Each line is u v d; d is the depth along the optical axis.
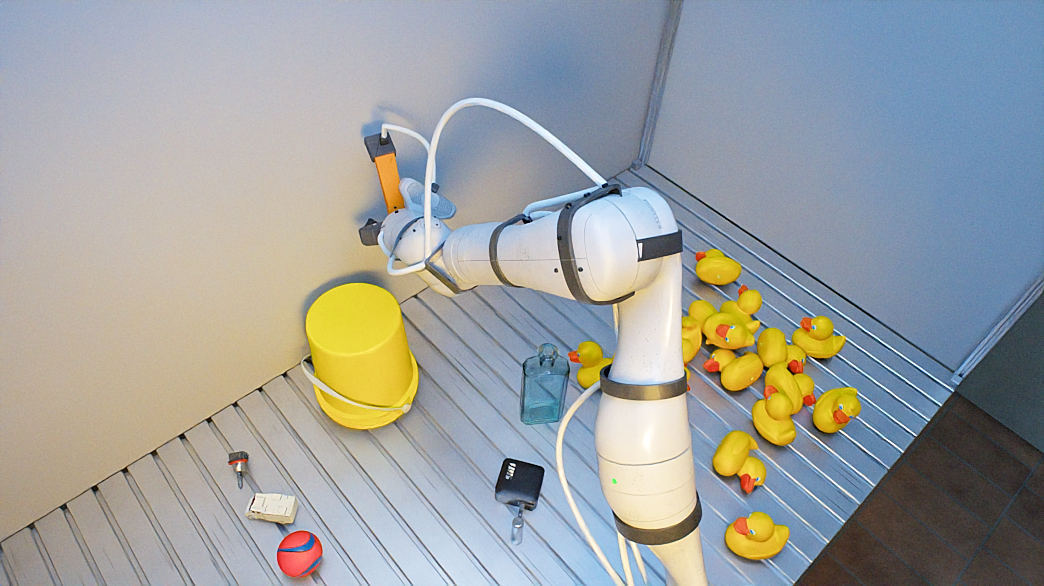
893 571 1.877
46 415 0.973
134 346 1.008
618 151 1.625
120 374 1.020
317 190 1.071
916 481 2.055
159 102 0.822
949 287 1.271
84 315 0.922
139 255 0.925
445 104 1.150
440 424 1.220
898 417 1.274
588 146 1.524
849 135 1.276
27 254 0.821
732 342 1.239
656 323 0.642
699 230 1.573
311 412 1.224
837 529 1.128
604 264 0.575
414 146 1.158
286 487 1.131
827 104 1.279
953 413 2.218
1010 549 1.931
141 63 0.782
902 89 1.162
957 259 1.233
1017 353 2.052
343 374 1.099
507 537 1.095
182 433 1.289
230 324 1.112
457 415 1.234
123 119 0.805
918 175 1.213
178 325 1.041
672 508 0.648
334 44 0.939
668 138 1.621
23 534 1.059
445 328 1.373
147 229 0.911
